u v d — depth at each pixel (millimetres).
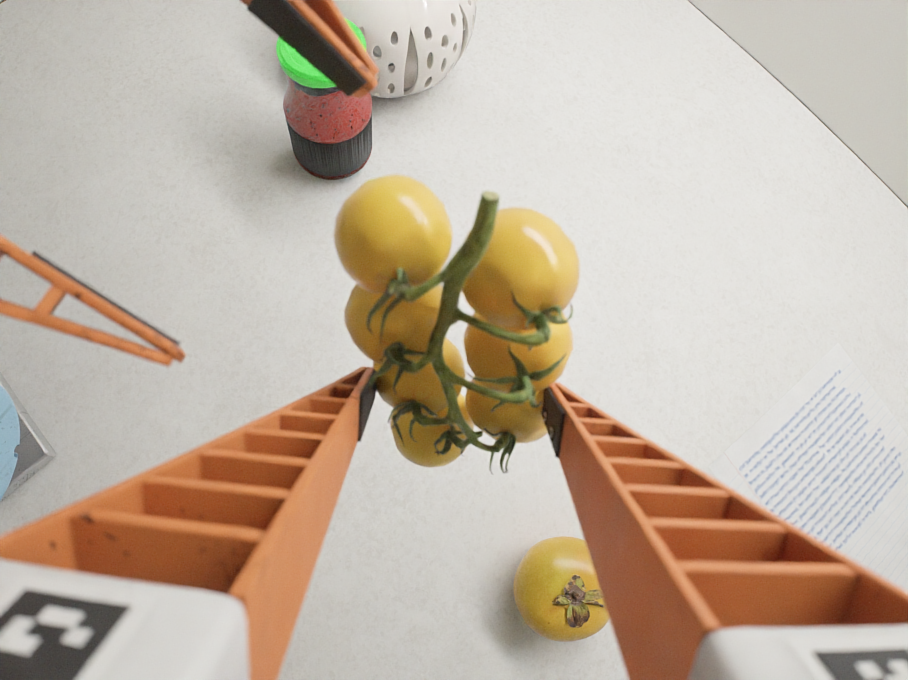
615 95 609
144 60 552
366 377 166
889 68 541
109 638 54
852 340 559
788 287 567
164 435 453
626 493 101
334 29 122
